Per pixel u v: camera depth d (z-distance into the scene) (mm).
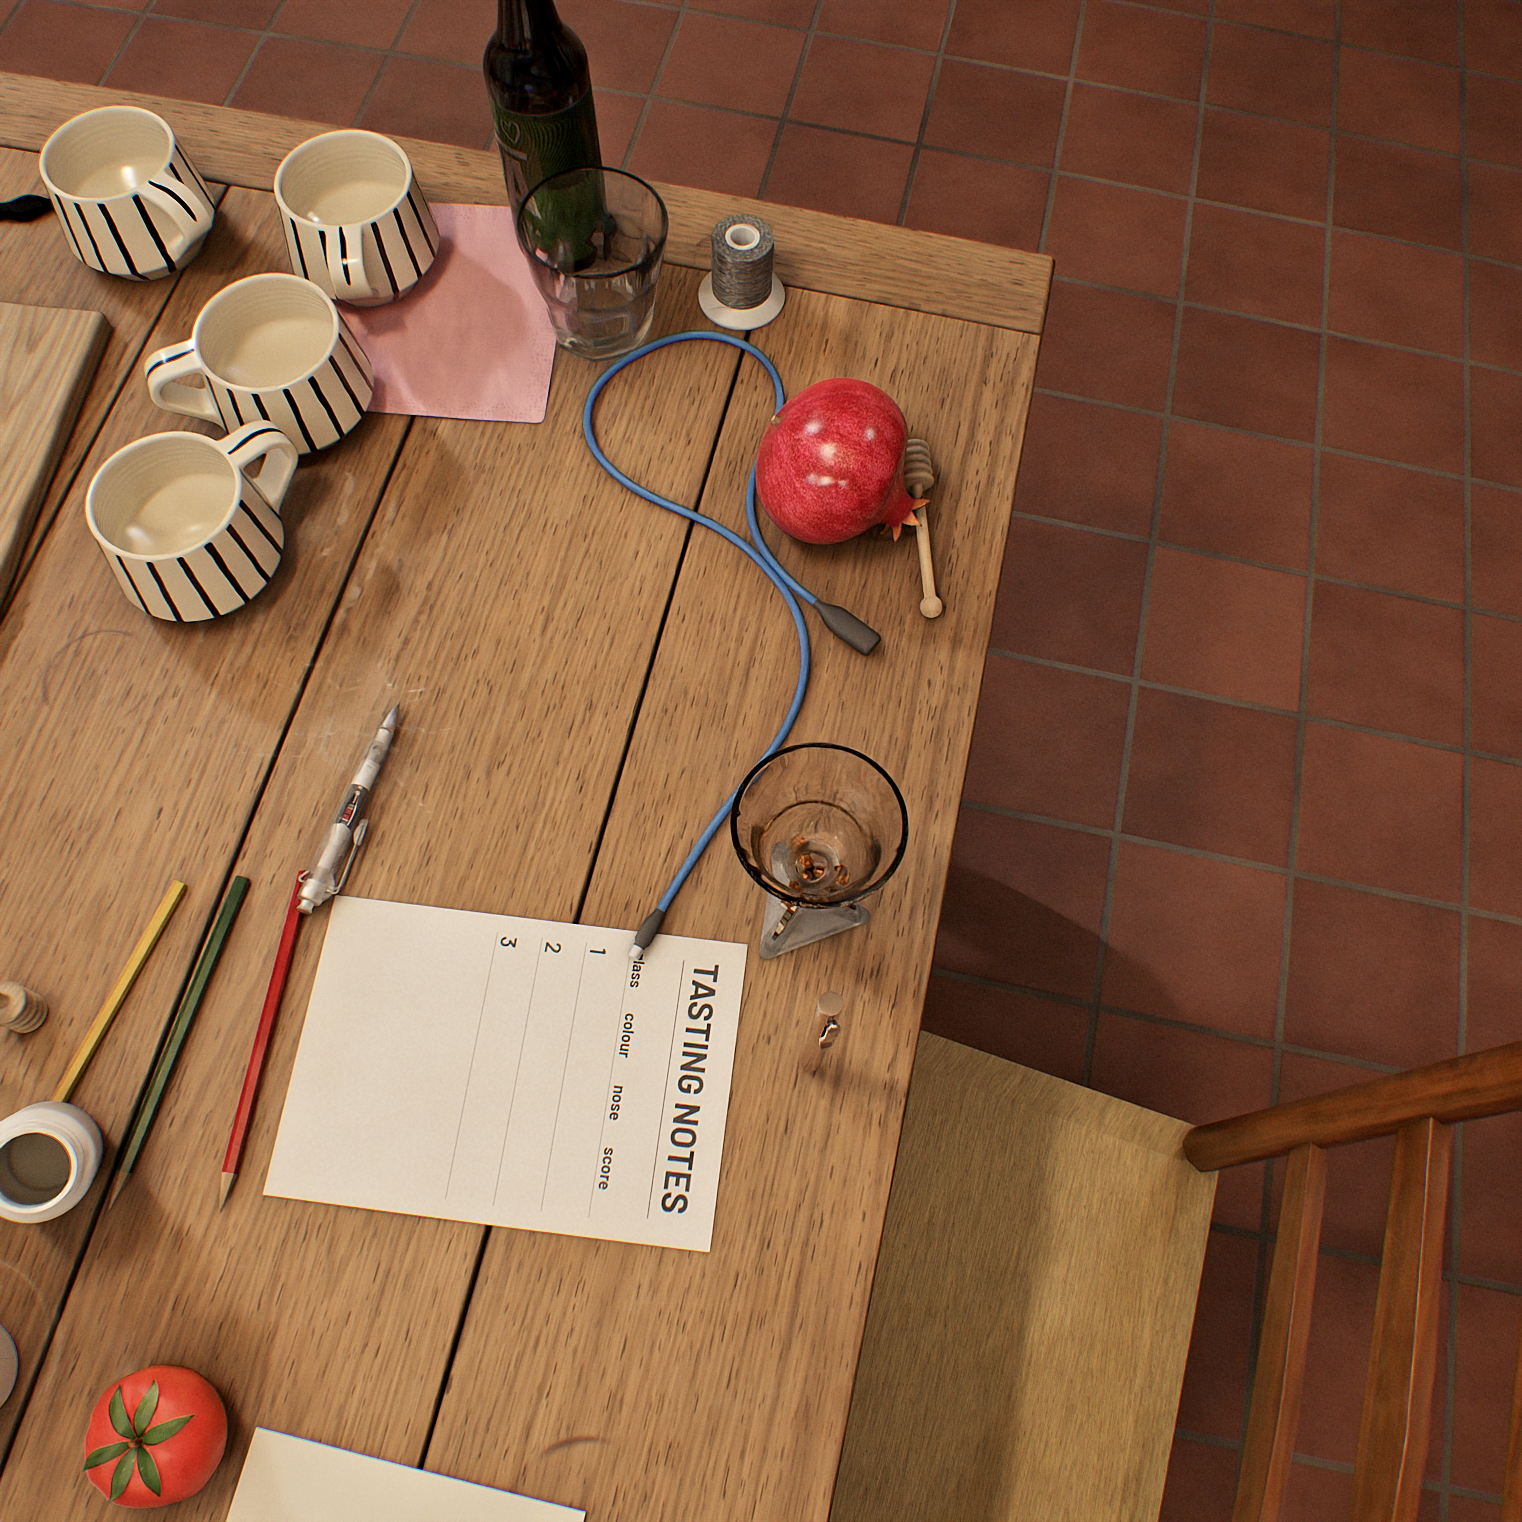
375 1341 601
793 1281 616
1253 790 1548
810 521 720
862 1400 876
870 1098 651
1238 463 1731
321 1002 660
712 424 807
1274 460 1735
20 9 2011
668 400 813
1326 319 1834
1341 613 1646
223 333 765
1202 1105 1402
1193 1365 1300
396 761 714
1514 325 1843
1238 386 1782
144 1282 607
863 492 709
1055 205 1902
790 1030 663
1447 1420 1284
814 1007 668
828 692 738
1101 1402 879
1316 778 1556
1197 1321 1316
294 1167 628
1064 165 1934
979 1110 954
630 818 705
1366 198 1930
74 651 734
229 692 727
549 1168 632
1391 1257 678
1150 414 1758
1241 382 1785
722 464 796
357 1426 586
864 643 738
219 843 693
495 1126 639
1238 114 1990
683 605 757
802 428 710
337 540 767
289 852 692
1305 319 1833
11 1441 580
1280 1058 1424
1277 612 1644
